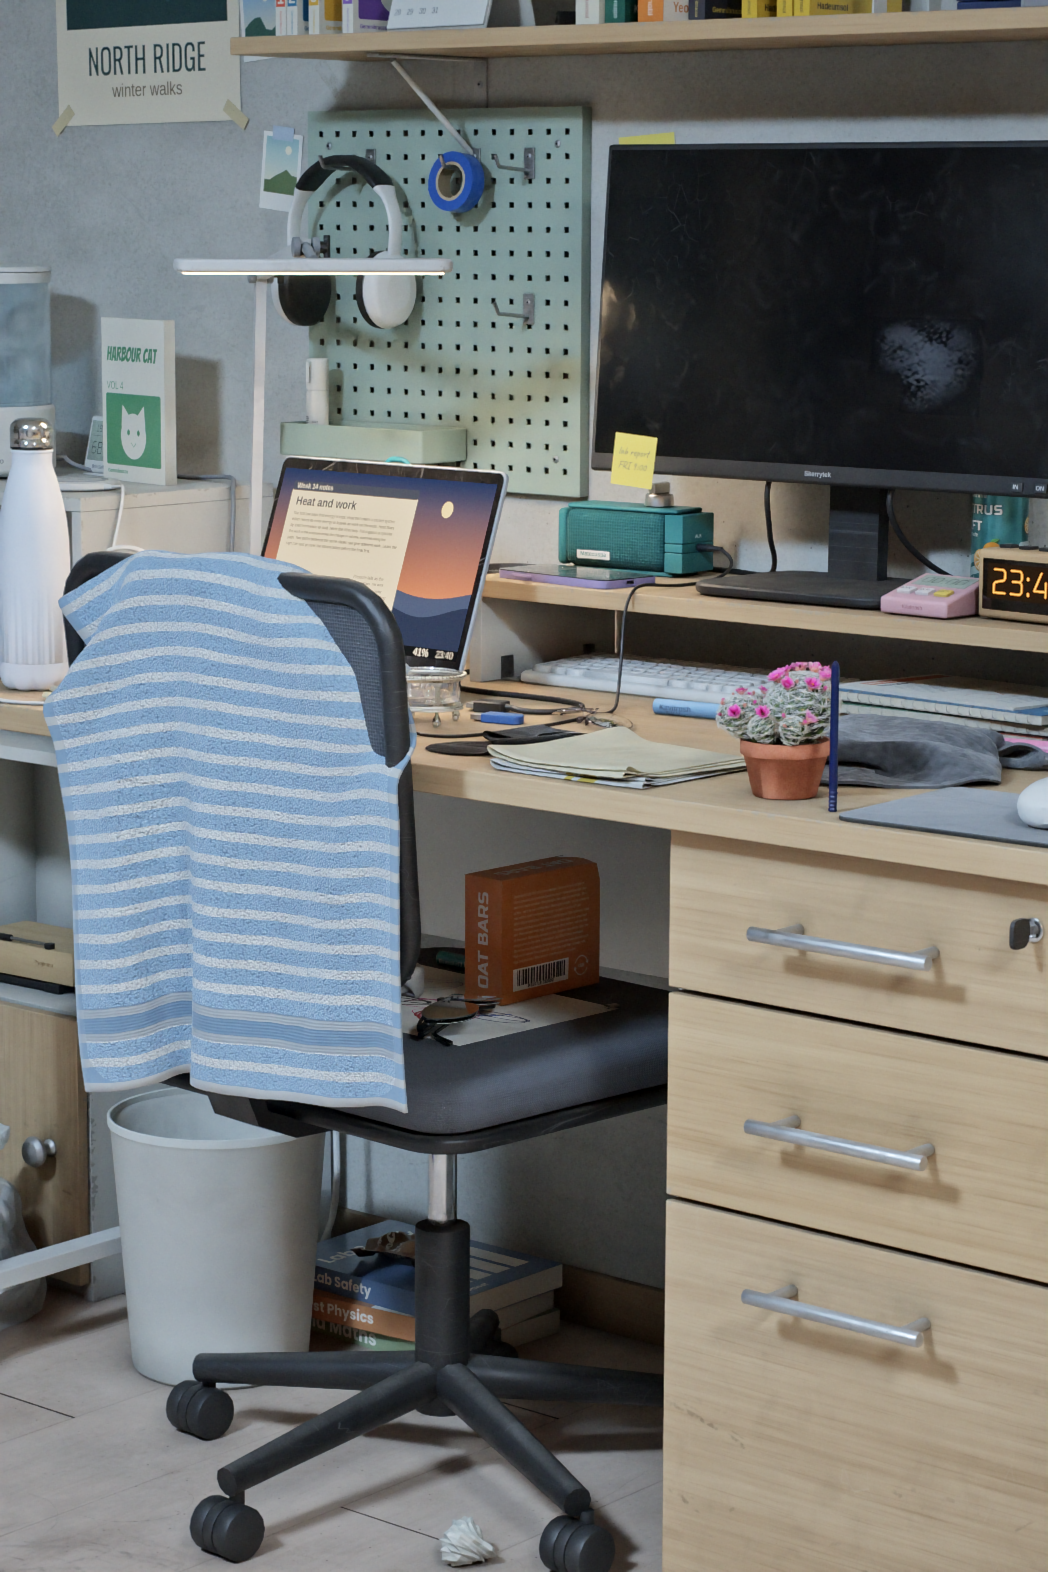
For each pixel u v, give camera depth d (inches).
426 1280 129.84
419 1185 155.79
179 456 160.03
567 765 114.66
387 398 150.43
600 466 135.95
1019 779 115.10
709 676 134.29
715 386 132.40
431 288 148.04
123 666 120.16
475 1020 126.96
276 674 116.39
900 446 127.46
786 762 110.24
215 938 118.79
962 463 125.89
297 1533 126.45
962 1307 107.32
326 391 150.68
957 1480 108.25
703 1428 114.64
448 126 144.23
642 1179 147.29
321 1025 117.12
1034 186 123.58
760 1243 112.15
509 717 126.54
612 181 134.95
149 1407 139.56
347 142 150.12
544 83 143.53
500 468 146.77
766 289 130.77
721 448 132.36
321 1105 117.51
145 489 151.71
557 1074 121.05
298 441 150.08
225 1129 147.67
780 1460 112.71
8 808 167.13
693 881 112.12
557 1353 146.30
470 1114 118.23
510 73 144.63
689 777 114.67
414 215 148.16
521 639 139.29
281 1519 127.78
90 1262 152.55
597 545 139.08
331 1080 117.17
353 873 115.60
